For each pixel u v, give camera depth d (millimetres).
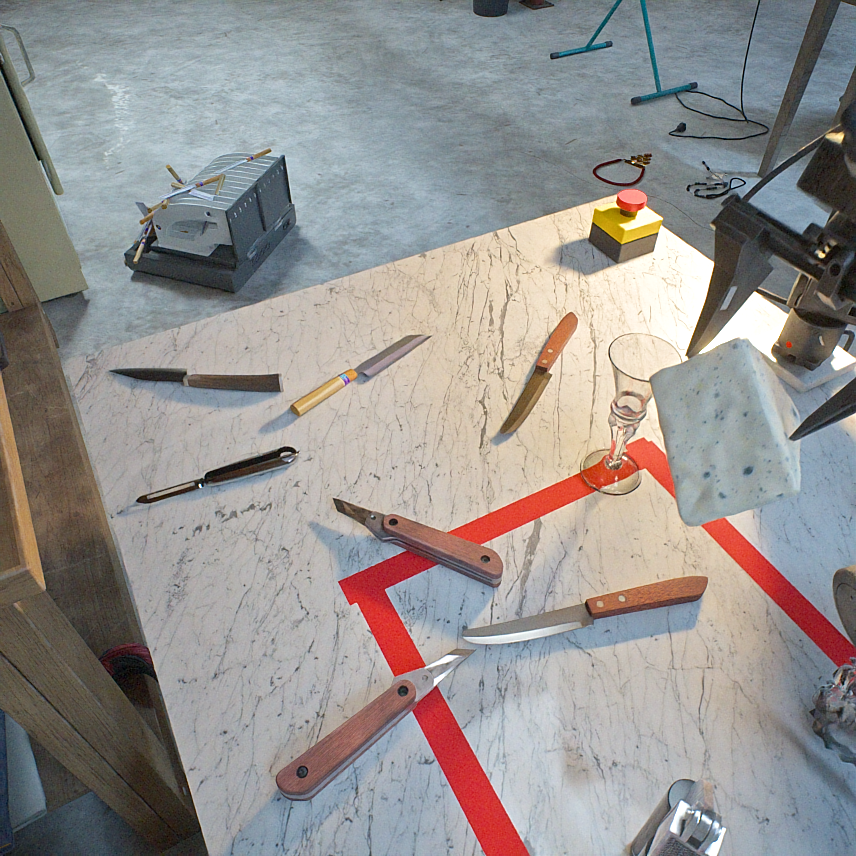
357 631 620
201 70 3487
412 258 1010
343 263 2369
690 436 440
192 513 706
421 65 3540
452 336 893
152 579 655
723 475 419
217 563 667
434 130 3047
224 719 568
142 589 648
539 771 542
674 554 675
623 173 2795
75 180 2742
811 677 594
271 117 3128
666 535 690
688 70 3509
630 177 2774
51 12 4056
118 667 1192
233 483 732
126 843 1203
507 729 564
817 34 2382
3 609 650
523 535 689
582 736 560
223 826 516
